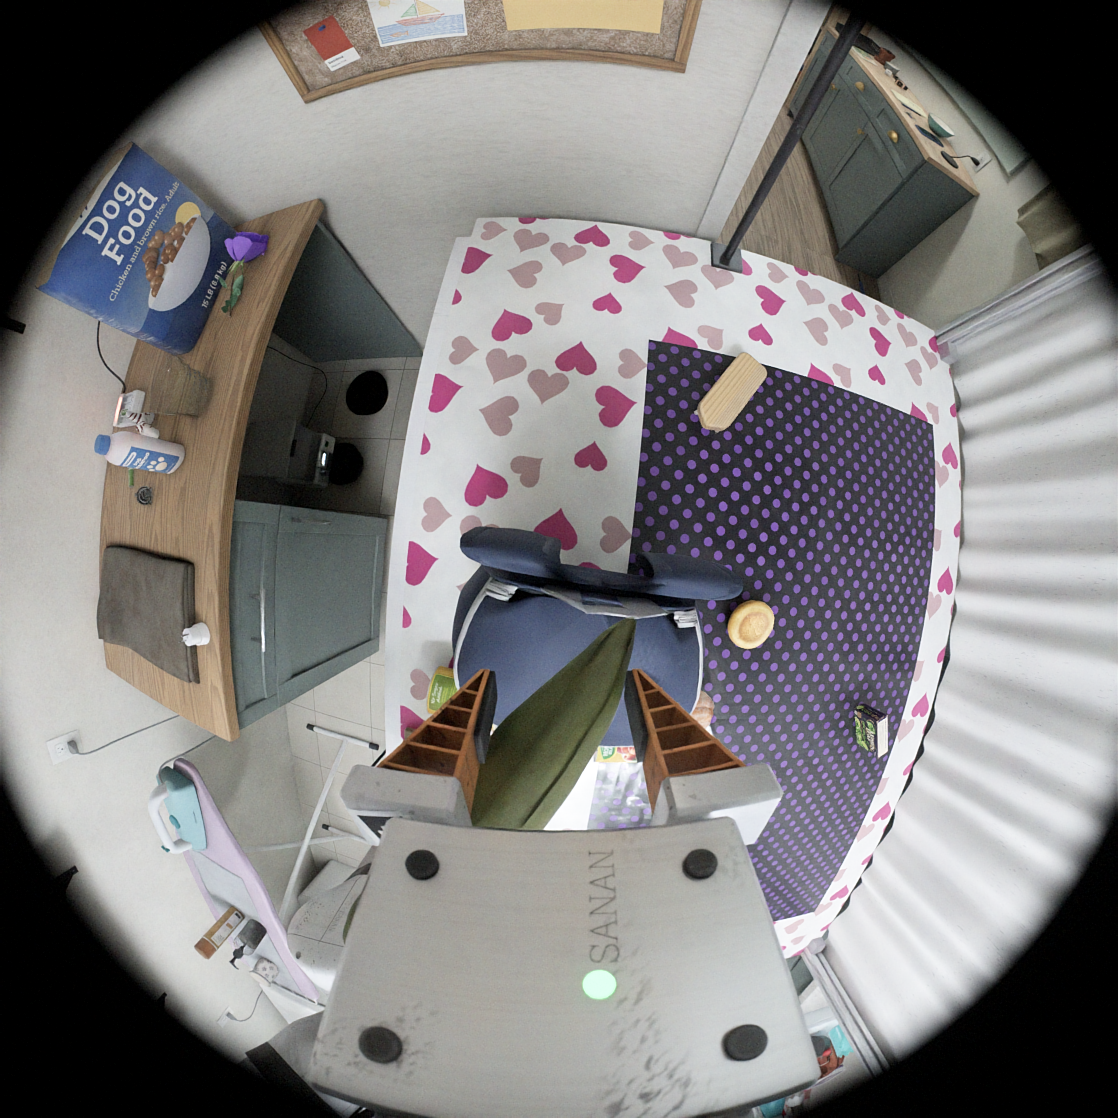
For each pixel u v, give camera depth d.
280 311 0.970
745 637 0.543
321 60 0.204
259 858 1.067
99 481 0.532
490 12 0.184
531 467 0.575
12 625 0.266
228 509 0.562
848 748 0.578
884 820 0.582
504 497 0.577
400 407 1.435
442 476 0.577
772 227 1.400
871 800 0.580
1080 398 0.244
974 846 0.332
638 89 0.329
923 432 0.565
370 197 0.583
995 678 0.437
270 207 0.529
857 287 1.401
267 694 0.713
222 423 0.541
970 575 0.542
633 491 0.575
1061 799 0.197
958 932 0.248
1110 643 0.190
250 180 0.423
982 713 0.436
